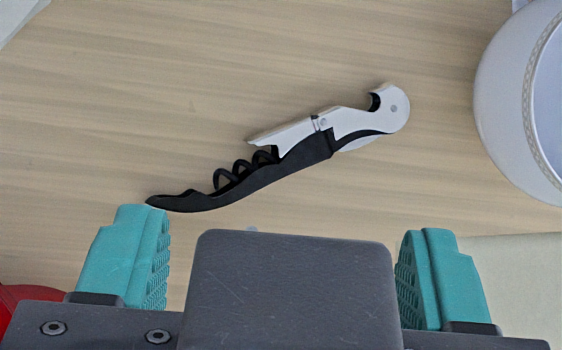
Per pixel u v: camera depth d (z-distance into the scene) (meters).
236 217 0.461
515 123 0.435
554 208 0.517
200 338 0.150
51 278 0.435
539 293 0.514
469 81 0.494
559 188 0.439
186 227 0.453
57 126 0.431
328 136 0.461
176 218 0.452
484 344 0.193
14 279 0.430
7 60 0.422
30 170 0.429
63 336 0.184
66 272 0.437
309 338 0.152
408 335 0.193
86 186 0.437
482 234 0.504
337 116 0.460
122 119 0.440
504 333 0.506
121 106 0.439
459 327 0.206
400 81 0.482
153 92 0.443
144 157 0.444
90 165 0.437
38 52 0.426
